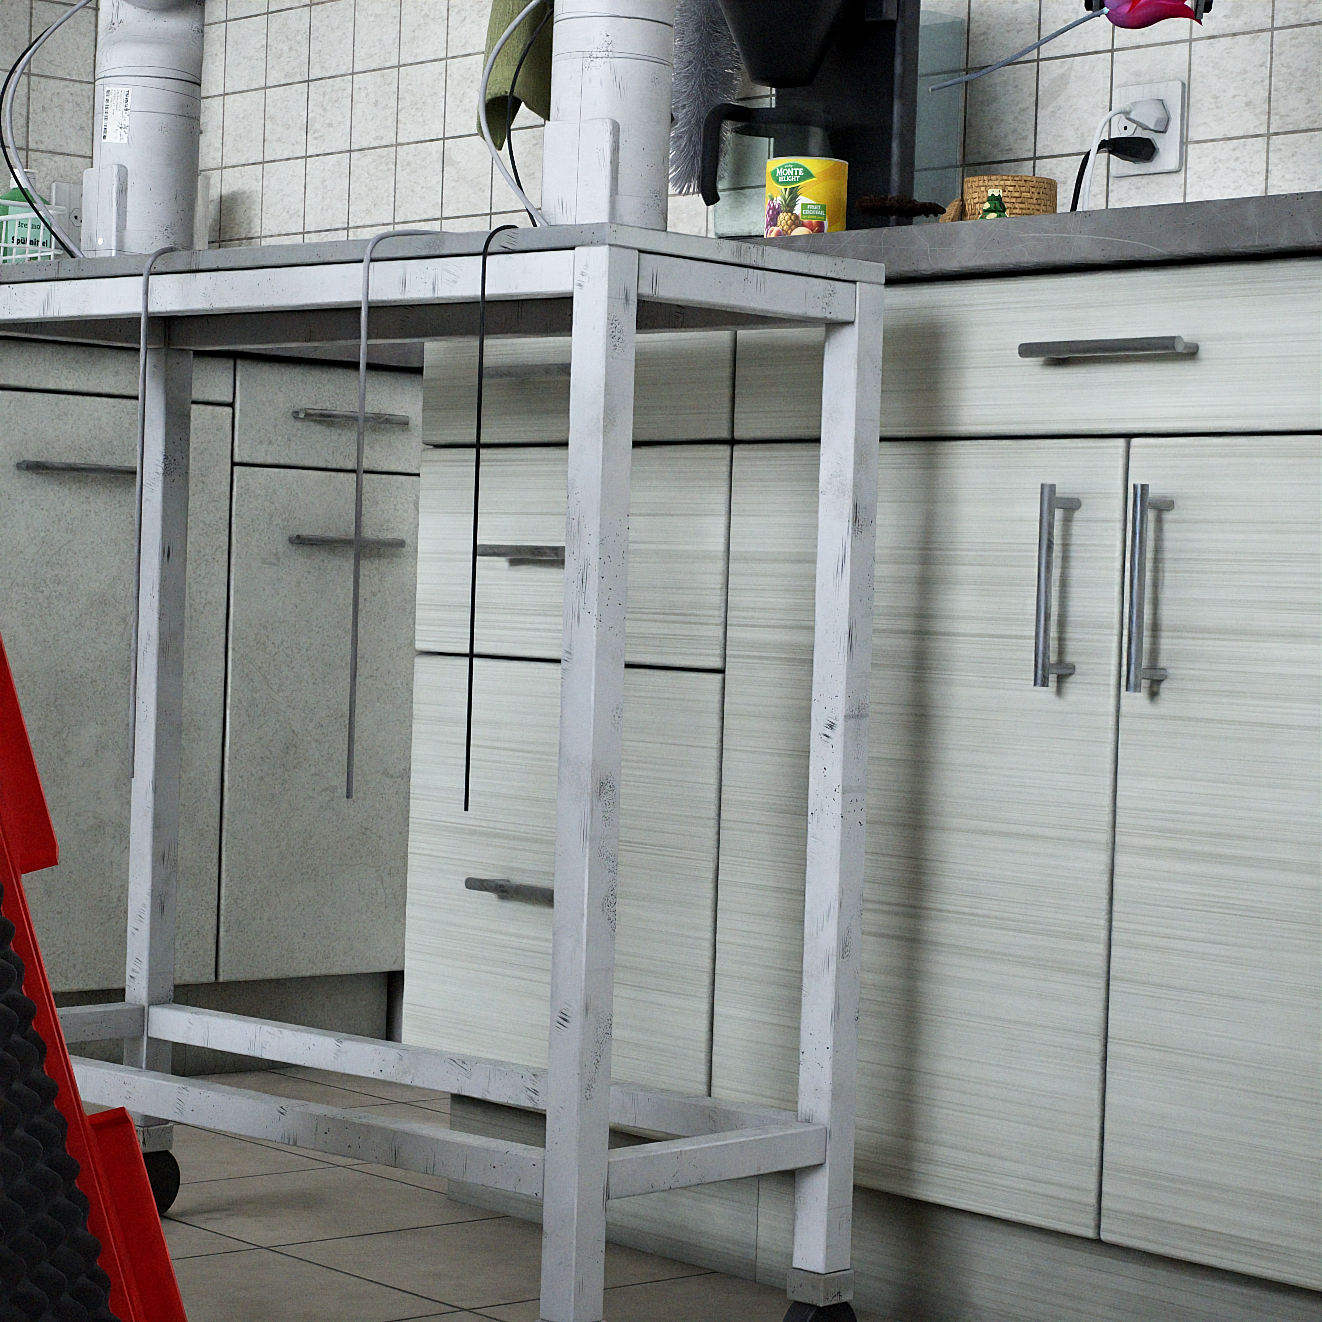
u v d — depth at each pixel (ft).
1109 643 8.260
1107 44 10.760
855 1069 8.297
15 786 4.193
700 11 11.768
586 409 7.547
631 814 9.647
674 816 9.503
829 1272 8.254
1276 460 7.869
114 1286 4.133
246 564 12.865
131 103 9.291
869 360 8.222
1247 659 7.929
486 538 10.182
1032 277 8.472
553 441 9.948
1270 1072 7.863
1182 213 7.927
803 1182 8.283
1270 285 7.888
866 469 8.231
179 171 9.343
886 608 8.858
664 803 9.537
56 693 12.328
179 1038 9.955
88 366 12.362
